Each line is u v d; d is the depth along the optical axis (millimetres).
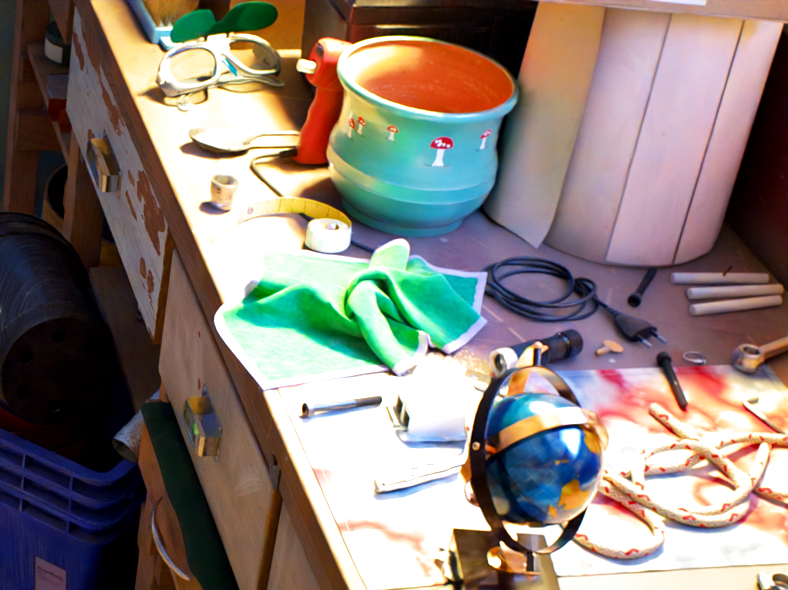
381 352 1717
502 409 1399
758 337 1826
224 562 1837
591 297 1826
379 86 1970
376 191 1884
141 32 2273
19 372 2366
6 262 2441
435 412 1624
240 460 1773
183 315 1965
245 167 2015
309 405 1637
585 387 1724
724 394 1735
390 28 2010
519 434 1371
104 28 2274
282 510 1676
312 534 1549
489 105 1930
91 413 2554
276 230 1911
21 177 3203
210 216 1922
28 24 3046
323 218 1899
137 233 2191
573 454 1373
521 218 1939
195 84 2108
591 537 1528
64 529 2449
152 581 2280
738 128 1855
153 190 2076
